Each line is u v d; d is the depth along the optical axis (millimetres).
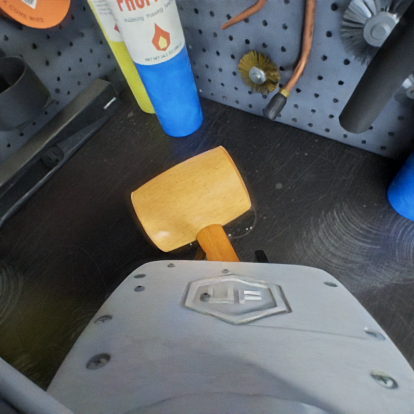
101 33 452
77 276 358
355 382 59
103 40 460
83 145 472
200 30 379
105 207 404
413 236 310
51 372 306
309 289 106
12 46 362
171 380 57
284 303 94
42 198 433
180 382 57
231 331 74
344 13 262
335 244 321
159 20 296
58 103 444
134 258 356
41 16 329
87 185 430
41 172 430
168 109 395
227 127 439
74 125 442
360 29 247
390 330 271
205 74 435
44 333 329
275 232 340
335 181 360
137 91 446
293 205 354
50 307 343
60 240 389
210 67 417
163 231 194
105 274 352
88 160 456
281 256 325
